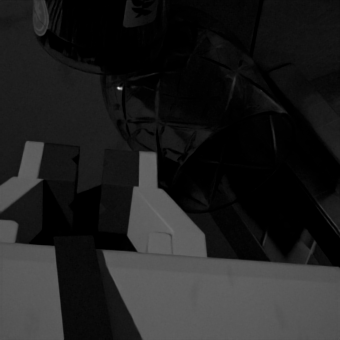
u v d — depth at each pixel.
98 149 0.457
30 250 0.142
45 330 0.127
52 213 0.180
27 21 0.349
